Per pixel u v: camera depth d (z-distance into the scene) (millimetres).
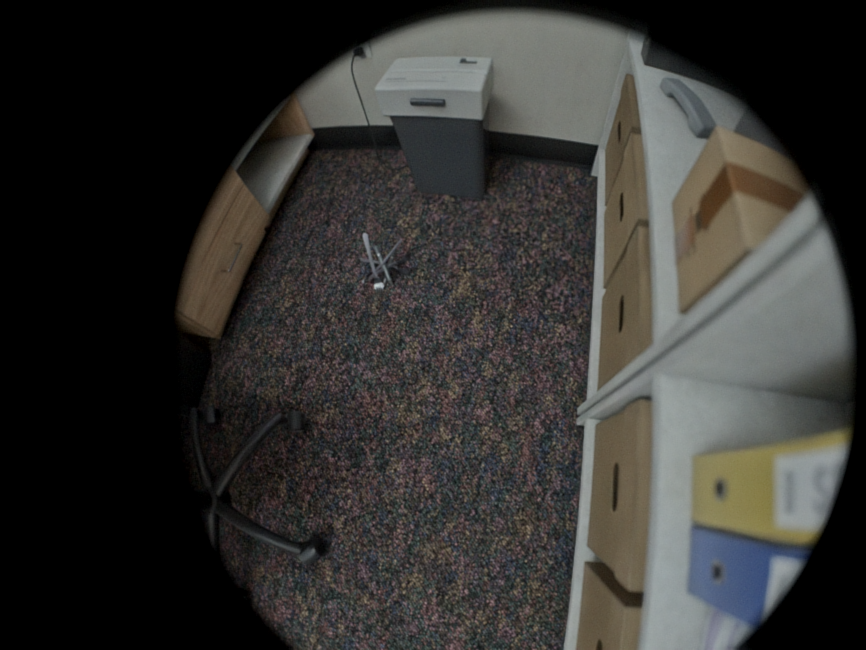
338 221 1017
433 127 803
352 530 742
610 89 830
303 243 989
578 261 987
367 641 664
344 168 1095
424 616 690
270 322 902
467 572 724
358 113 987
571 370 880
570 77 818
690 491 338
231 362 860
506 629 687
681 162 491
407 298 933
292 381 849
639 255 550
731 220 296
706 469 316
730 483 273
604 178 945
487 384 862
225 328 893
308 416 822
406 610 692
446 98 712
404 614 689
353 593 697
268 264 964
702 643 280
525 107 930
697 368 345
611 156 868
